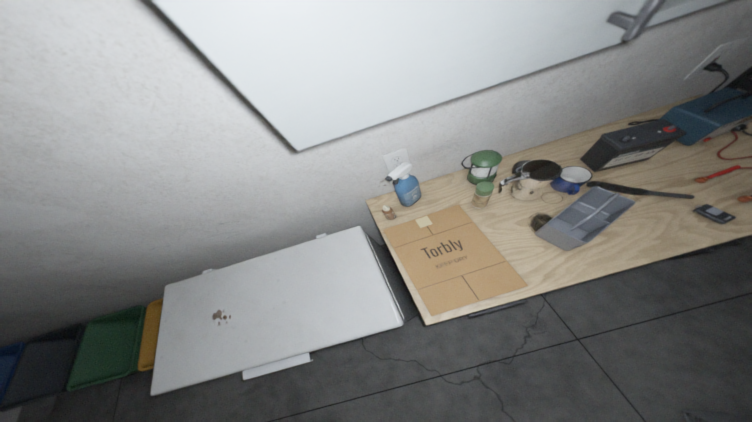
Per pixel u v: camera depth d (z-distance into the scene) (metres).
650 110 0.926
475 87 0.316
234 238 1.010
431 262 0.789
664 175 0.783
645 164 0.816
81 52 0.354
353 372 1.421
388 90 0.286
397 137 0.701
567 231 0.751
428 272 0.774
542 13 0.250
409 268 0.794
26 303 1.060
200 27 0.189
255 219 0.914
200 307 0.949
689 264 1.347
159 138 0.511
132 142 0.503
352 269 0.895
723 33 0.659
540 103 0.728
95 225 0.709
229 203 0.781
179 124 0.494
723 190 0.721
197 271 1.233
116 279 1.074
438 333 1.433
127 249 0.873
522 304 1.419
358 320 0.795
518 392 1.219
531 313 1.385
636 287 1.344
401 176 0.735
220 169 0.636
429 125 0.690
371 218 1.192
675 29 0.603
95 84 0.394
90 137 0.471
